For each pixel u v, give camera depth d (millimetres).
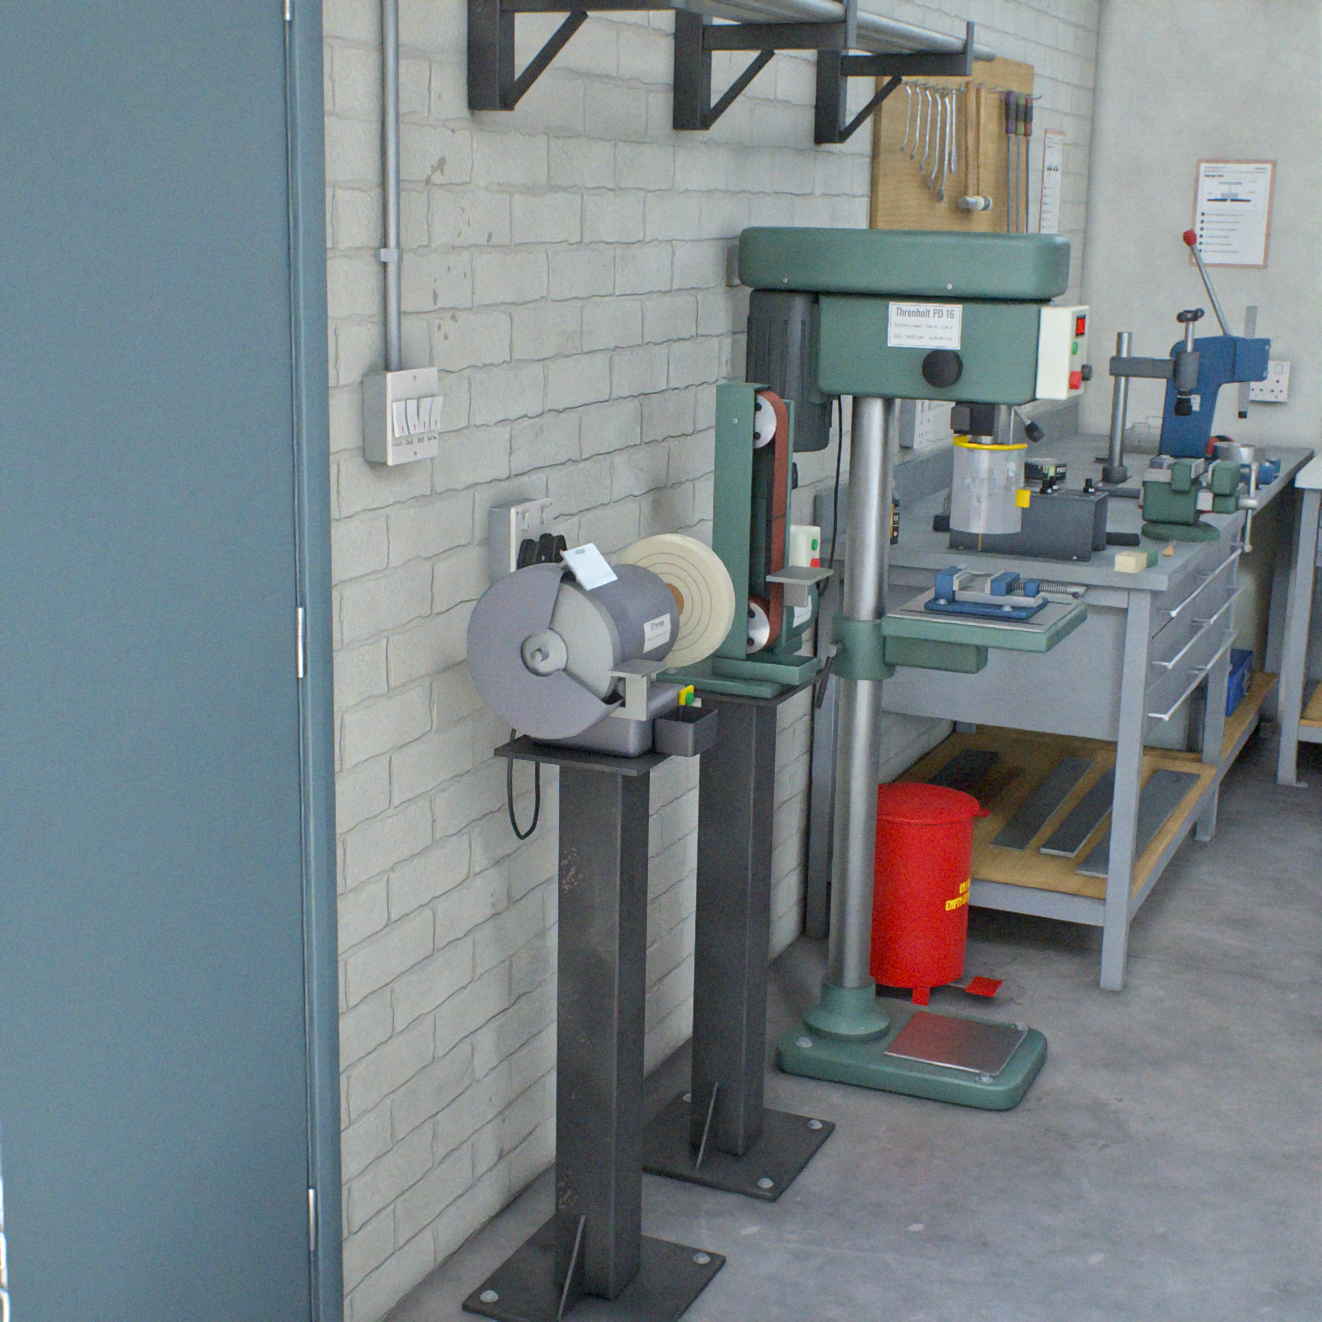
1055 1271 3095
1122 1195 3337
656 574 2835
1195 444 5393
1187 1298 3026
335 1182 2730
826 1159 3440
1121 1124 3595
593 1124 2912
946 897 4050
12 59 1963
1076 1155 3474
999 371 3437
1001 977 4267
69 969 2194
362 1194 2829
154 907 2321
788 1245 3154
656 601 2779
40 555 2079
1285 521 6140
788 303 3569
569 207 3073
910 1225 3224
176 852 2348
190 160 2231
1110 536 4294
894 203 4460
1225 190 6100
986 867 4355
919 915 4042
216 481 2339
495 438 2940
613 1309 2940
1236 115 6048
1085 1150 3493
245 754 2453
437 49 2674
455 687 2912
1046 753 5272
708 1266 3064
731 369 3744
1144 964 4358
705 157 3525
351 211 2530
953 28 4783
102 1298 2313
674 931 3795
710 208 3570
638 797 2840
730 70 3584
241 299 2344
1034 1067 3756
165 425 2242
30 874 2119
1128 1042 3949
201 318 2280
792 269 3522
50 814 2138
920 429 4745
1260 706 5899
